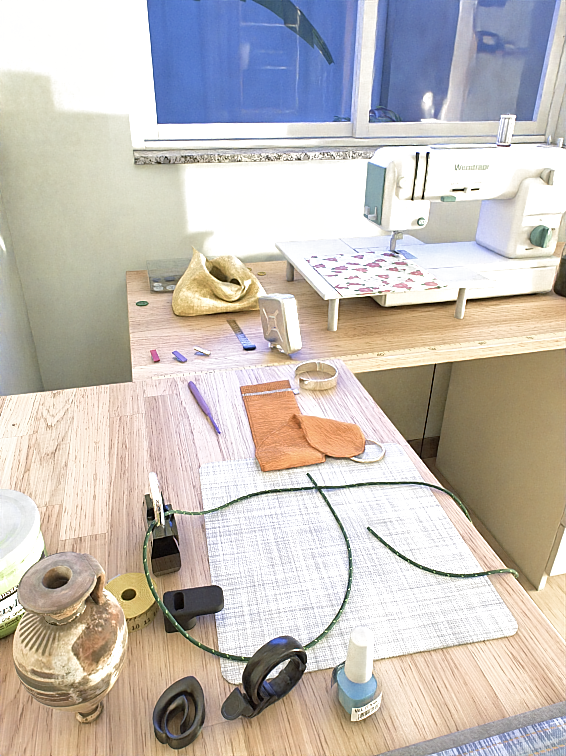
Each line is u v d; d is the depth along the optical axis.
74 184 1.307
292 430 0.693
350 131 1.523
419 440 1.940
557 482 1.360
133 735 0.377
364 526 0.552
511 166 1.119
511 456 1.525
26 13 1.140
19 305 1.332
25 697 0.400
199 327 1.082
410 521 0.558
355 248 1.273
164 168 1.341
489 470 1.634
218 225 1.435
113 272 1.423
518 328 1.093
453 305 1.199
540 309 1.183
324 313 1.152
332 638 0.442
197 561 0.512
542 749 0.354
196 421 0.717
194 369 0.929
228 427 0.706
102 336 1.493
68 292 1.418
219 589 0.460
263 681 0.377
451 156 1.083
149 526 0.485
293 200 1.455
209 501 0.581
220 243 1.458
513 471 1.524
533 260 1.203
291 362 0.954
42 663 0.322
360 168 1.461
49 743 0.372
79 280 1.411
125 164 1.316
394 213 1.107
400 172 1.069
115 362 1.536
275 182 1.422
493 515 1.640
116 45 1.204
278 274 1.372
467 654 0.433
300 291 1.266
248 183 1.407
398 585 0.488
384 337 1.049
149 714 0.390
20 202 1.296
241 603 0.470
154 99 1.370
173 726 0.383
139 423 0.712
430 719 0.389
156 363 0.947
